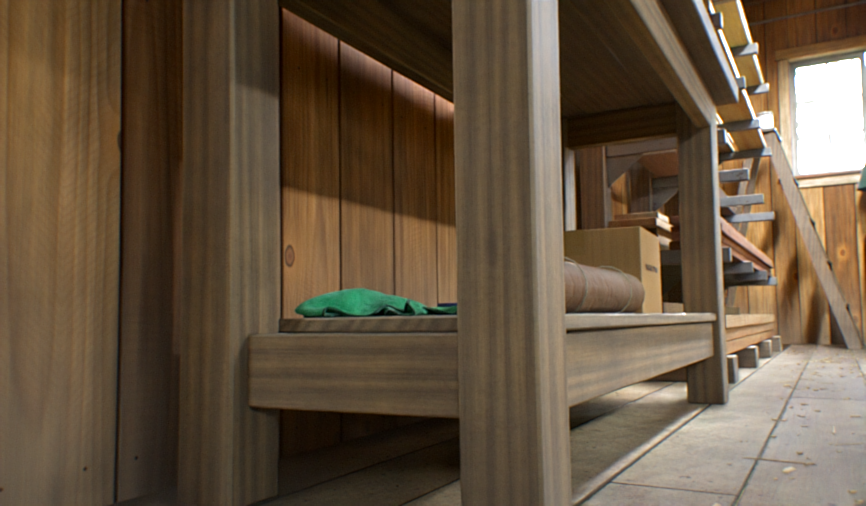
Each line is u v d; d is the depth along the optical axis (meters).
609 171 2.645
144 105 0.979
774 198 5.554
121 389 0.927
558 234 0.763
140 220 0.963
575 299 1.160
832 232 5.363
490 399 0.714
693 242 1.880
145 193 0.972
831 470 1.061
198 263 0.910
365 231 1.429
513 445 0.700
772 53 5.624
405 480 1.021
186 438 0.902
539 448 0.689
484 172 0.731
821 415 1.631
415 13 1.363
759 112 5.133
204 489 0.883
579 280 1.171
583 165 2.650
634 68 1.687
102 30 0.929
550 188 0.747
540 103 0.732
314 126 1.302
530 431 0.693
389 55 1.334
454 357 0.763
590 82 1.780
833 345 5.175
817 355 3.959
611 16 1.395
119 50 0.949
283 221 1.215
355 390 0.819
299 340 0.860
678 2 1.341
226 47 0.908
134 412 0.941
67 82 0.882
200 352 0.900
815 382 2.409
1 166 0.808
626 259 1.658
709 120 1.835
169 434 0.988
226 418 0.873
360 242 1.412
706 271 1.861
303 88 1.280
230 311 0.882
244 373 0.893
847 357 3.757
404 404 0.788
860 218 5.288
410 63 1.400
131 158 0.956
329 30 1.213
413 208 1.602
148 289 0.968
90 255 0.896
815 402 1.869
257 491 0.904
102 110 0.922
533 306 0.698
